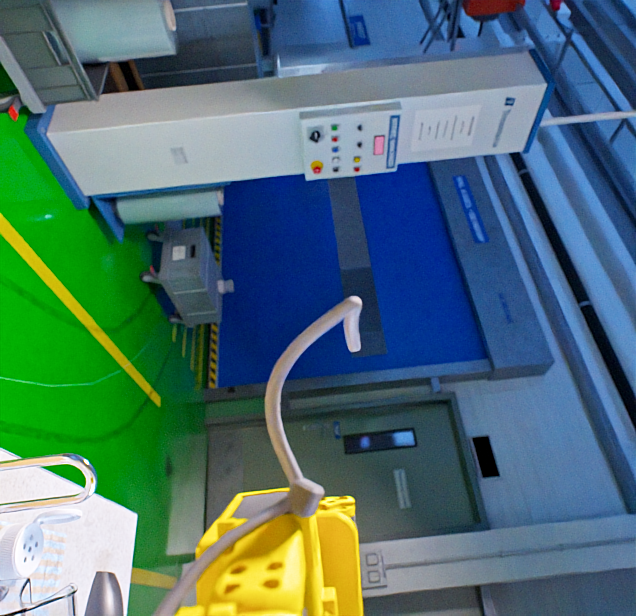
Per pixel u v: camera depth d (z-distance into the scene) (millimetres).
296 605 121
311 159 2094
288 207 5501
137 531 2552
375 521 3805
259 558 136
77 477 2014
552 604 3443
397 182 5676
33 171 1918
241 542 142
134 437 2639
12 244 1735
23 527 428
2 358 1619
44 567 484
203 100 2008
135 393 2715
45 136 1932
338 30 7745
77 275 2189
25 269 1799
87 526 581
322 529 191
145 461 2758
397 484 3948
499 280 4644
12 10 1457
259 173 2208
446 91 1966
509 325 4373
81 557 561
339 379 4241
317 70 6532
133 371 2717
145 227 3160
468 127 2105
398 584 3101
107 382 2381
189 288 3067
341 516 192
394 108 1937
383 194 5572
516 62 2054
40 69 1614
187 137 2010
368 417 4265
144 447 2765
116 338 2538
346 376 4253
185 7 2448
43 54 1574
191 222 4405
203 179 2205
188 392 3756
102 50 1615
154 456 2905
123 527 677
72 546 544
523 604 3450
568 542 3188
